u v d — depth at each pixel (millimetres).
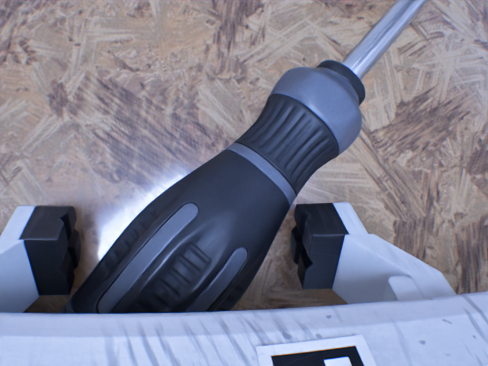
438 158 148
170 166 132
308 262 109
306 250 108
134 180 130
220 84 137
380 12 149
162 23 136
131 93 132
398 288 86
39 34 129
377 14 149
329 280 111
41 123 127
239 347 62
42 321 64
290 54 142
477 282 146
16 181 124
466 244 147
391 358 61
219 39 138
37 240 95
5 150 124
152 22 135
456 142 150
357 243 100
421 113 148
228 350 61
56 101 128
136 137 131
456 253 146
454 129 150
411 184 145
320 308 71
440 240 145
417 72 149
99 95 130
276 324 66
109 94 131
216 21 139
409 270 91
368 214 141
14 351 57
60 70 129
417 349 62
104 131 130
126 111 131
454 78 152
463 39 154
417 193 145
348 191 141
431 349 62
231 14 140
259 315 69
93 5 132
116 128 131
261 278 134
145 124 132
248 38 140
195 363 59
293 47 142
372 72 146
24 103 126
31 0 129
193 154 134
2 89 126
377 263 97
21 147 125
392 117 146
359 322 67
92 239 127
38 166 126
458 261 146
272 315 69
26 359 56
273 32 141
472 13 156
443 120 149
